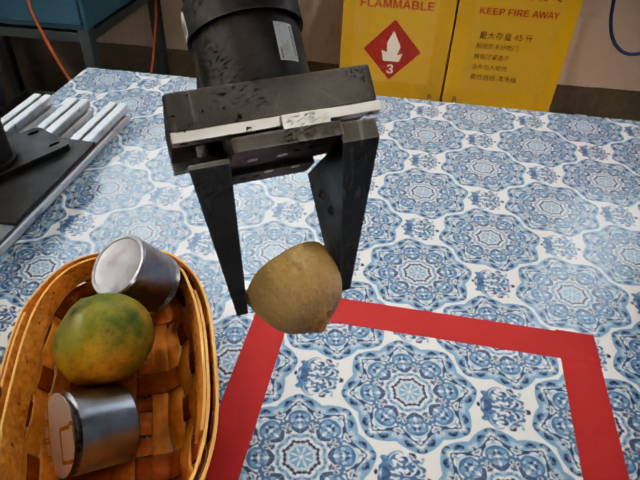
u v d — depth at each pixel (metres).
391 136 0.863
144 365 0.518
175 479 0.432
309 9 2.046
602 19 1.876
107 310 0.433
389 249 0.654
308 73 0.266
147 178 0.763
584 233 0.682
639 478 0.441
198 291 0.516
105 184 0.751
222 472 0.440
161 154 0.812
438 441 0.464
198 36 0.278
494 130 0.882
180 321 0.540
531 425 0.477
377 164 0.799
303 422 0.476
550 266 0.634
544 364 0.527
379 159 0.810
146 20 2.195
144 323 0.446
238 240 0.281
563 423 0.478
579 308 0.584
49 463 0.420
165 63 2.160
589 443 0.464
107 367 0.424
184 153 0.289
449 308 0.582
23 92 2.276
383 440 0.464
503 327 0.562
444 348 0.540
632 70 1.956
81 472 0.400
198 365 0.455
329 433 0.468
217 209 0.266
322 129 0.260
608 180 0.775
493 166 0.799
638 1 1.823
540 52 1.496
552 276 0.622
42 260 0.631
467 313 0.576
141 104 0.936
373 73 1.622
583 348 0.542
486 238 0.672
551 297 0.596
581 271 0.629
